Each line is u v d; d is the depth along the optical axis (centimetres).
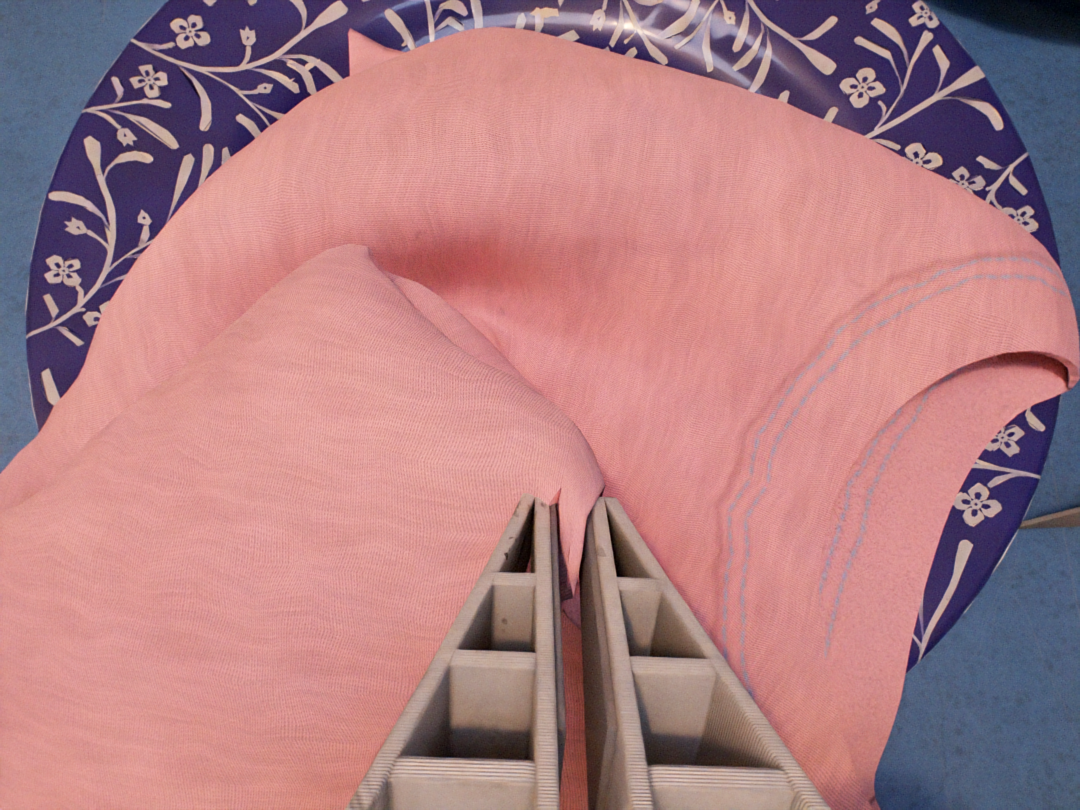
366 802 6.9
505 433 12.4
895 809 19.7
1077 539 21.6
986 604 21.1
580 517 11.2
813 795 7.3
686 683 8.8
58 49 25.8
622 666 8.7
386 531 13.0
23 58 25.7
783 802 7.4
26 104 25.2
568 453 12.0
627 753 7.6
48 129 24.9
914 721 20.2
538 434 12.3
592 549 10.9
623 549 11.3
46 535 14.8
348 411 13.0
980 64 26.1
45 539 14.8
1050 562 21.4
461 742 9.2
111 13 26.2
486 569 10.2
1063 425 22.6
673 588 10.1
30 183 24.4
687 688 8.8
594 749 9.1
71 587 14.6
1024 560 21.4
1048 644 20.8
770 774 7.5
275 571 13.5
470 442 12.5
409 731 7.7
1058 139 25.3
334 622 13.4
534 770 7.4
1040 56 26.2
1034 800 19.8
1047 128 25.4
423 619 13.2
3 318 23.1
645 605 10.2
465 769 7.3
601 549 10.8
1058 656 20.7
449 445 12.5
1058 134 25.3
